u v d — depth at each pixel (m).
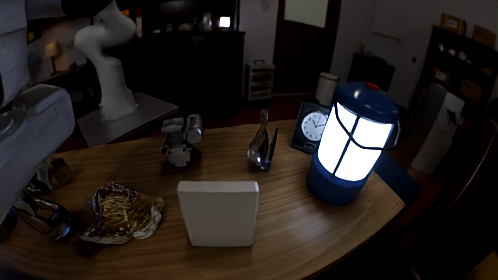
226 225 0.164
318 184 0.234
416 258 0.164
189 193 0.144
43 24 0.661
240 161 0.306
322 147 0.230
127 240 0.161
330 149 0.209
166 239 0.177
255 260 0.168
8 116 0.057
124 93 0.574
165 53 1.282
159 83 1.409
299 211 0.226
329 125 0.213
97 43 0.405
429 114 1.121
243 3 1.588
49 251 0.103
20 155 0.070
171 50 1.287
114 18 0.386
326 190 0.225
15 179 0.062
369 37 2.314
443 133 0.974
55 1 0.062
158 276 0.137
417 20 1.389
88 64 1.033
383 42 2.097
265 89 2.122
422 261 0.151
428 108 1.156
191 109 1.665
